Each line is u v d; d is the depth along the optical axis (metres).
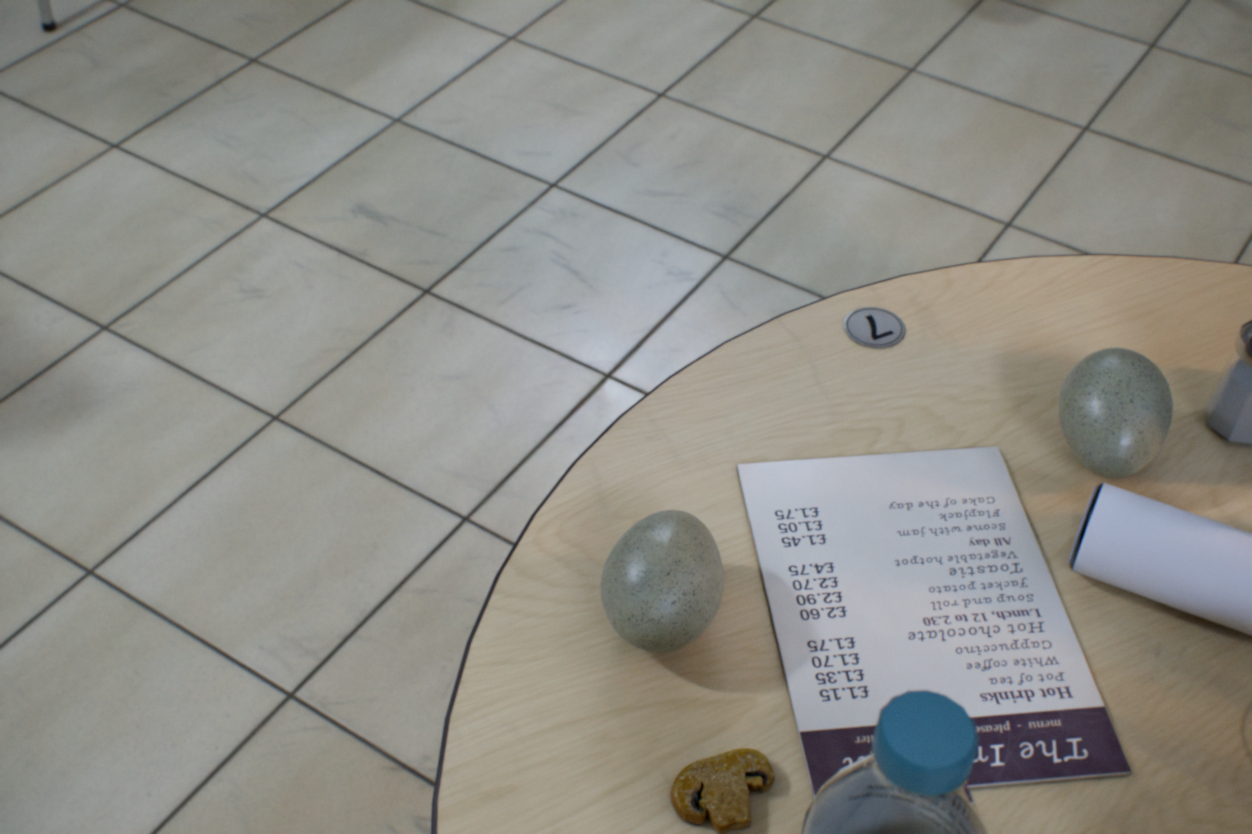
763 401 0.884
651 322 2.063
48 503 1.806
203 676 1.635
